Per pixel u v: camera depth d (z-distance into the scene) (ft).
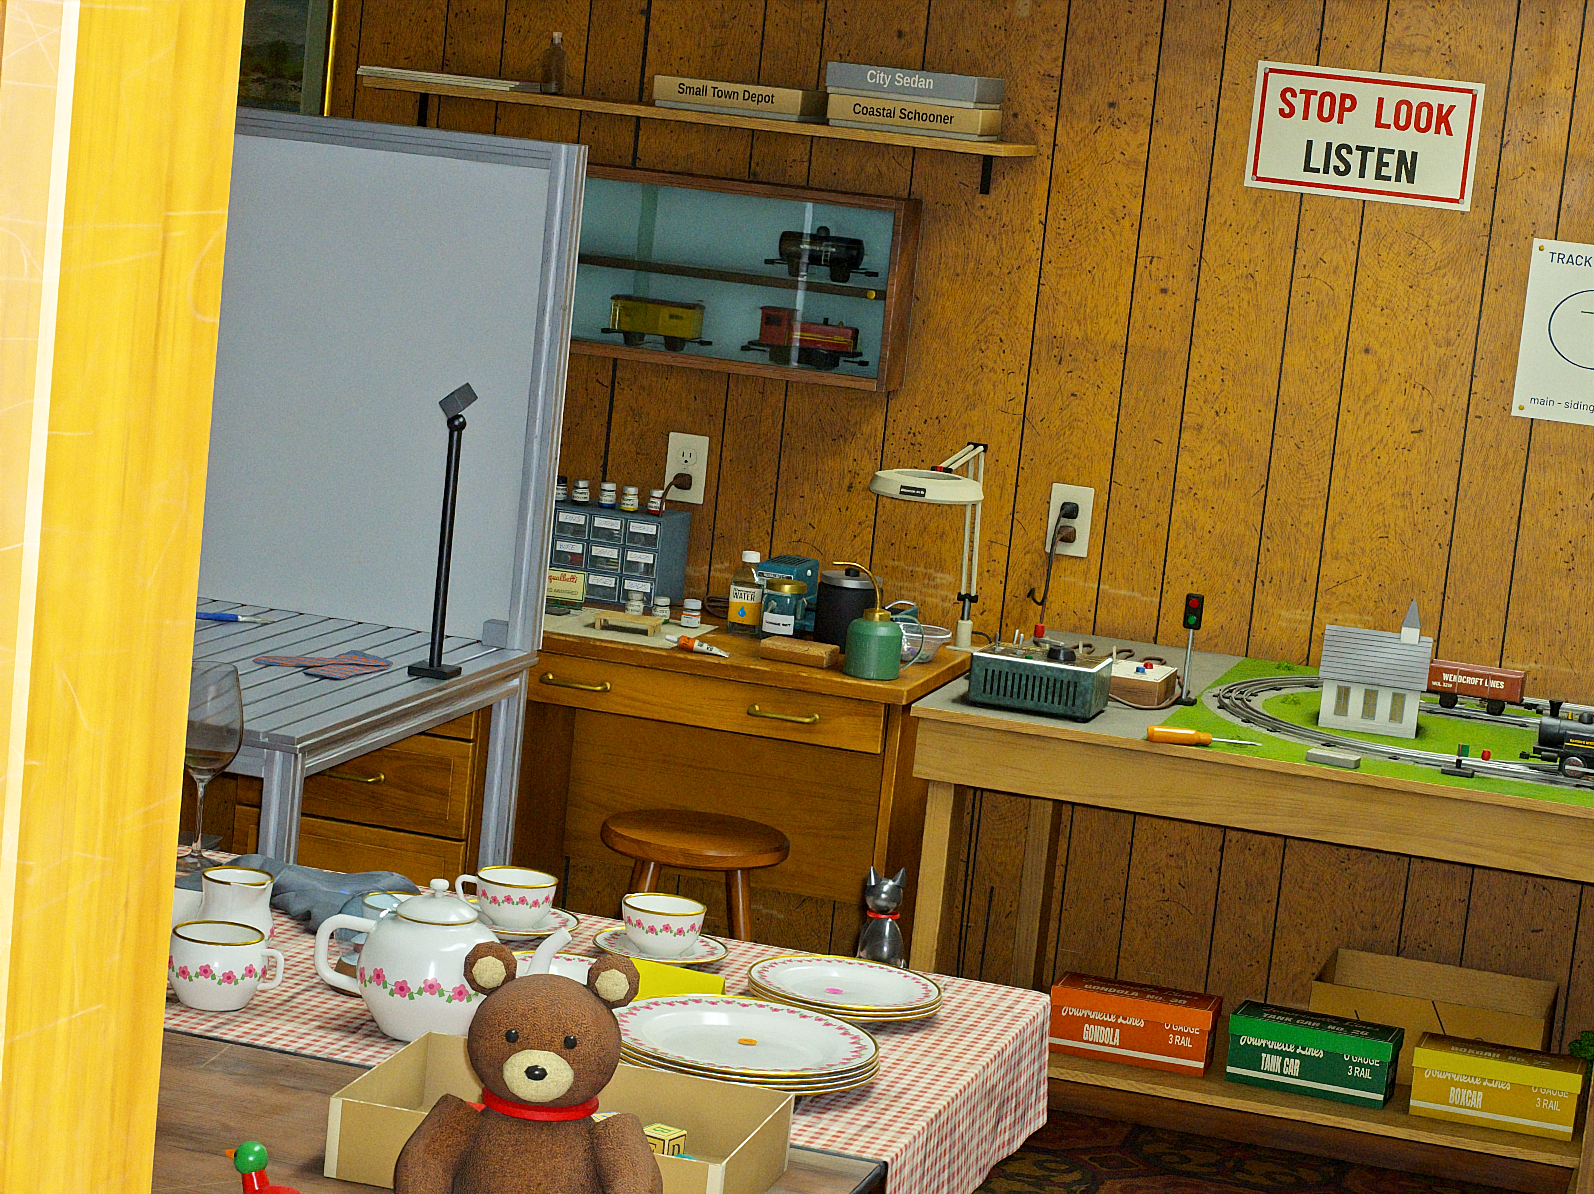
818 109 19.986
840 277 19.998
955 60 20.105
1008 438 20.262
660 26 20.540
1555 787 17.089
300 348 18.763
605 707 19.225
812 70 20.331
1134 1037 18.921
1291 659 19.970
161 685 1.830
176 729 1.854
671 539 20.471
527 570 18.446
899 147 20.245
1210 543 20.020
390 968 11.646
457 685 17.587
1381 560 19.776
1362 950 20.042
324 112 21.080
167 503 1.808
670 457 20.790
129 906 1.830
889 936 13.033
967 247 20.204
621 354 20.365
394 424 18.666
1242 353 19.856
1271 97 19.654
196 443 1.830
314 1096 11.074
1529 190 19.344
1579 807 16.709
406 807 19.584
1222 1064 19.139
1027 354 20.180
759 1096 10.825
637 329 20.335
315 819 19.749
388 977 11.644
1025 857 20.042
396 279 18.576
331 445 18.775
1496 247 19.424
